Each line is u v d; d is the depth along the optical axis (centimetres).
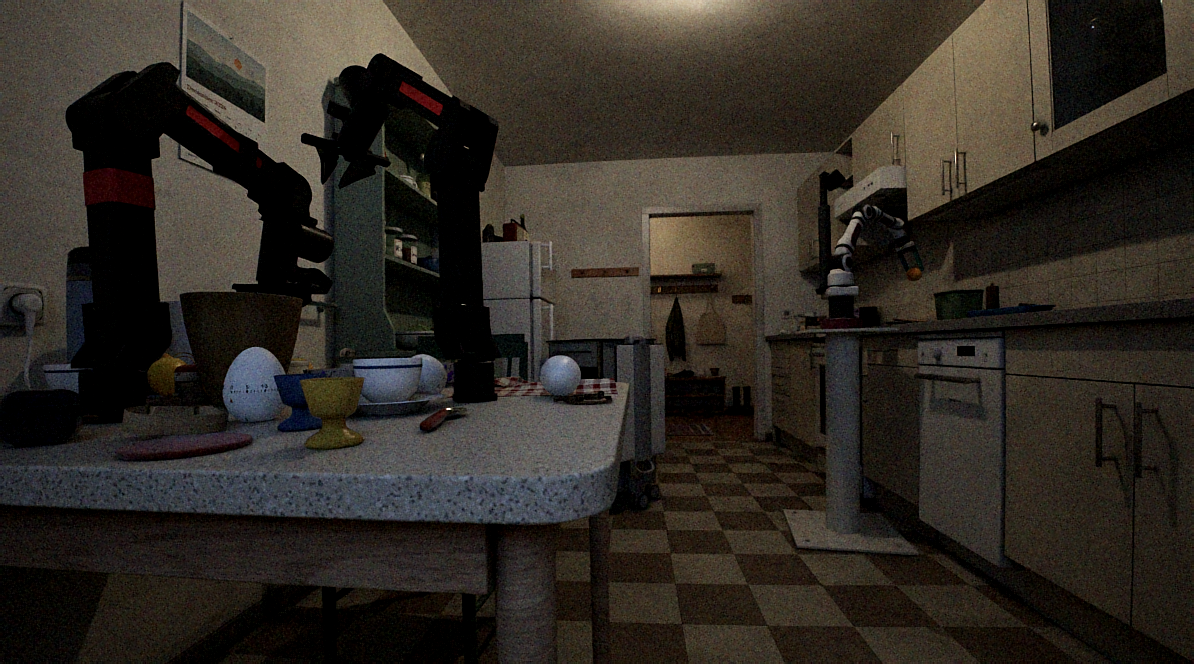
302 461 32.9
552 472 29.4
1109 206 163.2
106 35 99.3
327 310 178.3
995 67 173.2
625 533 211.2
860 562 176.1
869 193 249.8
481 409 61.4
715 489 274.1
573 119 342.5
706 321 598.7
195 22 120.5
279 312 64.3
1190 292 138.3
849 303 201.0
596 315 424.0
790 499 252.5
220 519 34.5
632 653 126.4
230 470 30.4
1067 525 121.9
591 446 37.1
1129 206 156.1
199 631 120.6
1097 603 113.1
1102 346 111.8
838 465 201.3
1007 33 166.4
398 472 29.8
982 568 163.9
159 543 35.0
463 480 28.7
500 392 85.1
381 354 177.6
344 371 74.7
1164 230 145.1
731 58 269.7
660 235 608.3
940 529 175.2
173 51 115.2
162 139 112.9
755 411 417.1
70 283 71.8
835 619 139.4
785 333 374.2
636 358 235.6
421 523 33.1
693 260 604.9
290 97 157.8
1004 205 208.3
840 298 201.5
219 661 122.3
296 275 80.6
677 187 416.6
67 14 91.7
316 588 162.6
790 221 408.3
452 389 94.1
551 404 65.9
